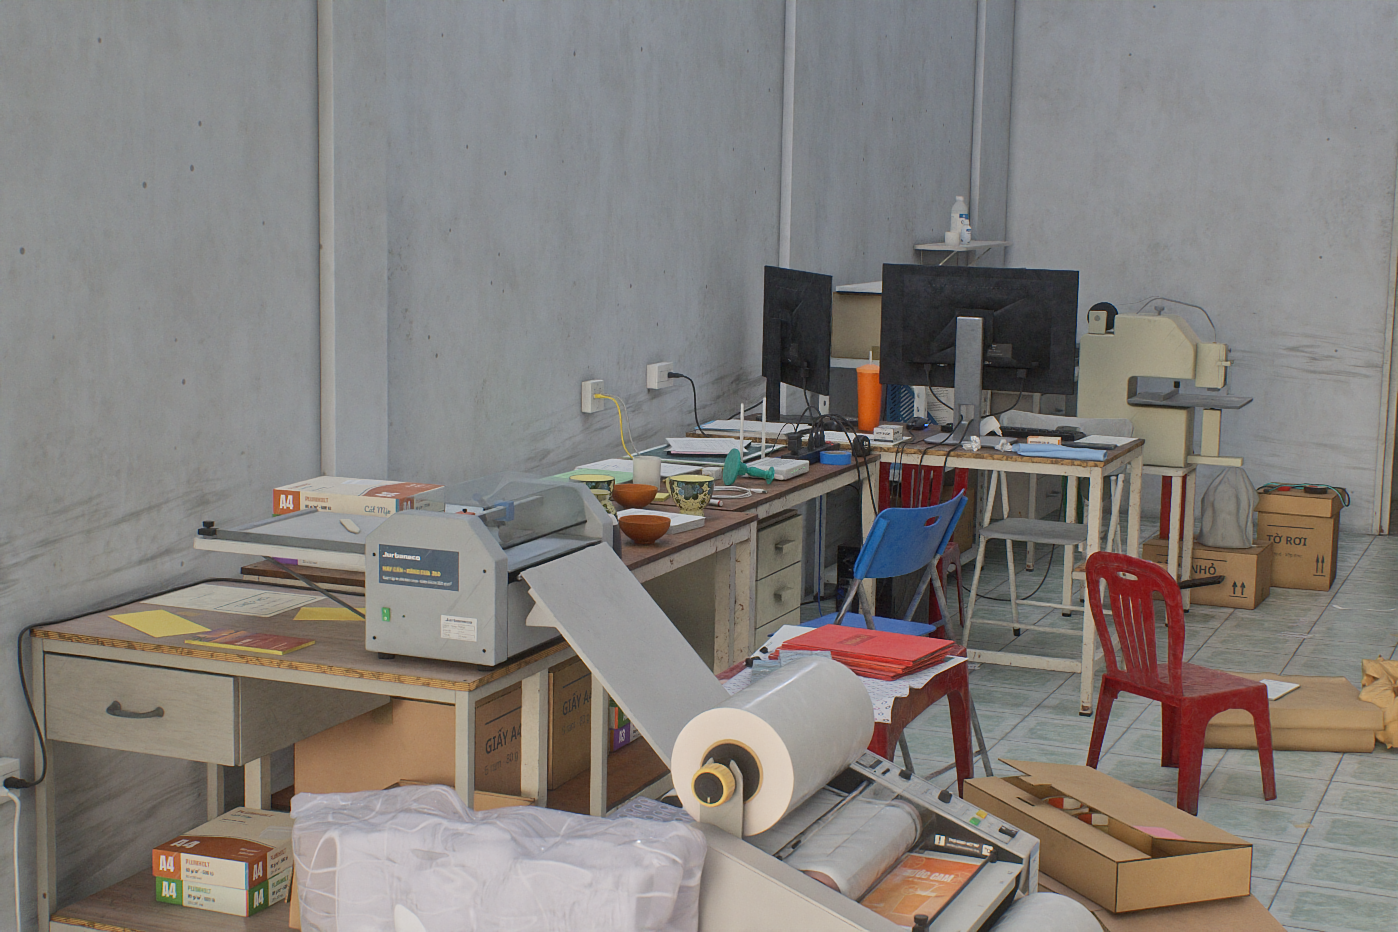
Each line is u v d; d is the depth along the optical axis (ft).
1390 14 30.851
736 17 23.080
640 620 13.037
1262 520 27.631
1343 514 31.979
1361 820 17.839
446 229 17.702
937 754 19.547
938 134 30.184
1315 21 31.254
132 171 13.928
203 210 14.652
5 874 13.313
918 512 17.130
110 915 13.472
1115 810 13.563
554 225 19.494
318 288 16.019
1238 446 32.445
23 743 13.371
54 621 13.359
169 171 14.281
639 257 21.244
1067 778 14.318
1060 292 21.341
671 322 22.088
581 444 20.349
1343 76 31.201
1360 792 18.640
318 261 15.992
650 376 21.603
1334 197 31.459
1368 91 31.095
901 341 22.042
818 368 22.289
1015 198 33.280
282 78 15.395
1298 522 27.473
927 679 15.401
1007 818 14.005
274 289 15.495
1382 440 31.593
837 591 22.470
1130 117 32.446
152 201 14.139
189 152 14.464
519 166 18.792
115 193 13.788
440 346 17.754
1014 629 24.478
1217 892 13.199
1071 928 9.462
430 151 17.373
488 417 18.609
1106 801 13.788
